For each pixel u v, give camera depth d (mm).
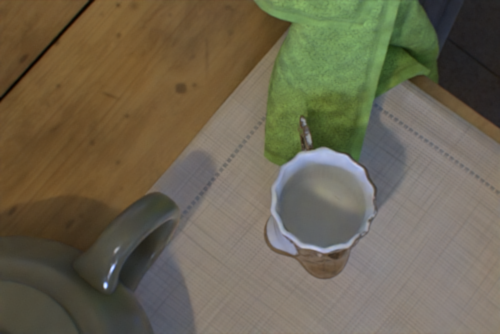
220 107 661
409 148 653
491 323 622
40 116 661
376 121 658
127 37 676
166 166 651
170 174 649
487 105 1457
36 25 679
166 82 667
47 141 657
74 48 674
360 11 519
